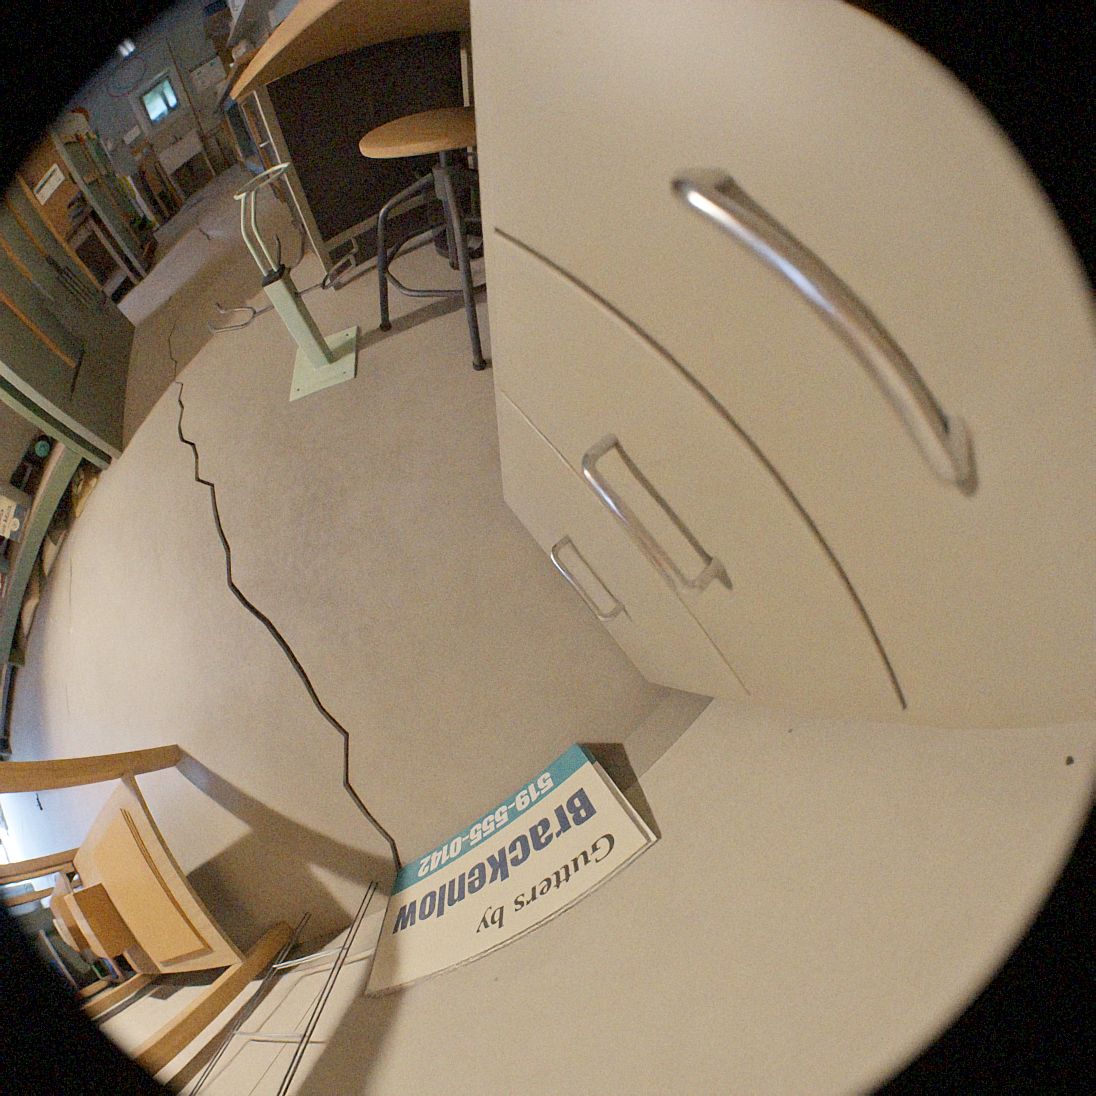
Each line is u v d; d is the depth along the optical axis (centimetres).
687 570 25.9
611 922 21.9
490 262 21.3
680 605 30.4
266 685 59.6
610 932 20.7
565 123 8.7
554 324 20.5
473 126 33.3
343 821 53.4
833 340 7.6
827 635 15.2
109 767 29.1
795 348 9.2
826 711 18.4
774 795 22.4
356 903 48.0
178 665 58.7
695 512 20.9
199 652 60.1
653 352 15.7
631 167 8.8
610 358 18.6
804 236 6.1
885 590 10.3
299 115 35.4
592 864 30.9
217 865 45.5
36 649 49.9
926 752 11.0
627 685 62.0
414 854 52.5
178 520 68.1
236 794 52.3
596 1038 9.7
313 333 68.1
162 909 23.1
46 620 54.8
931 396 5.2
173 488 70.4
